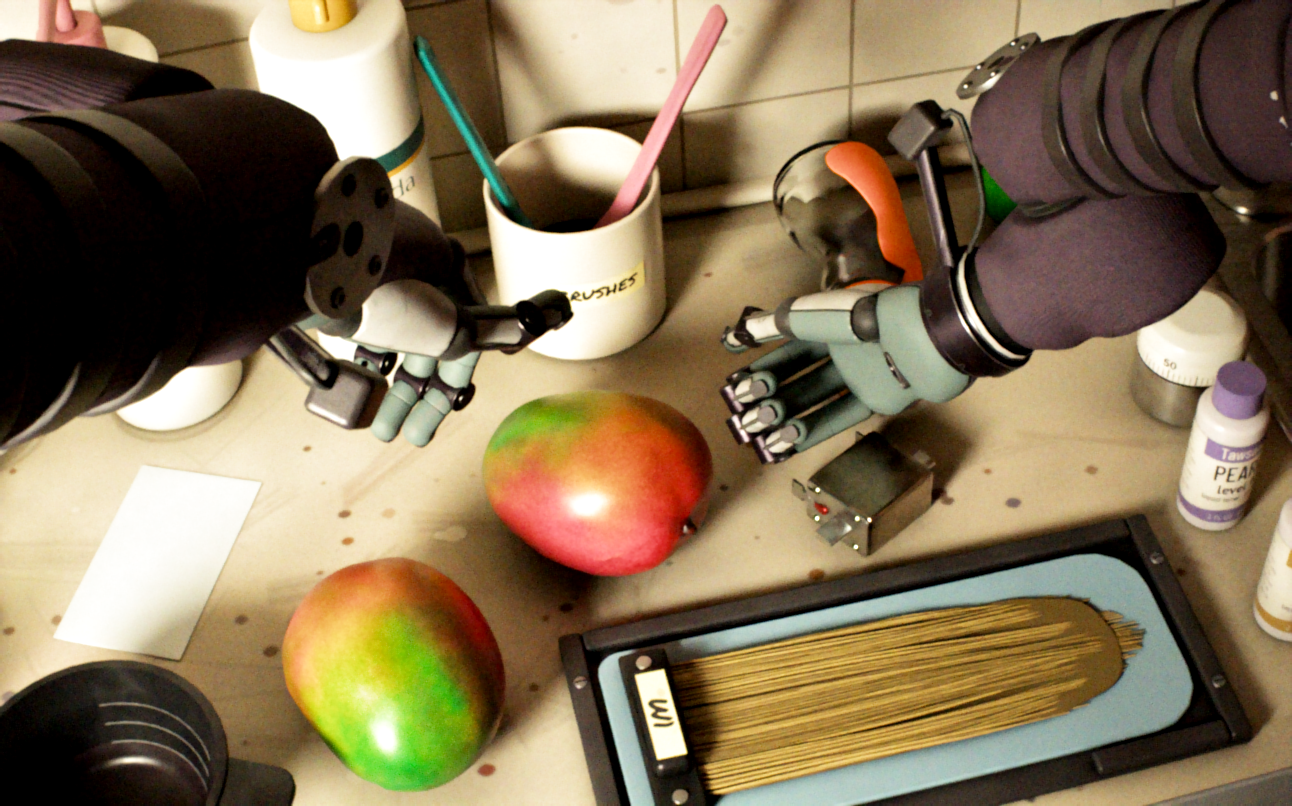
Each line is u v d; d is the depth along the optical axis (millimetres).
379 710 834
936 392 906
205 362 482
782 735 878
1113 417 1027
